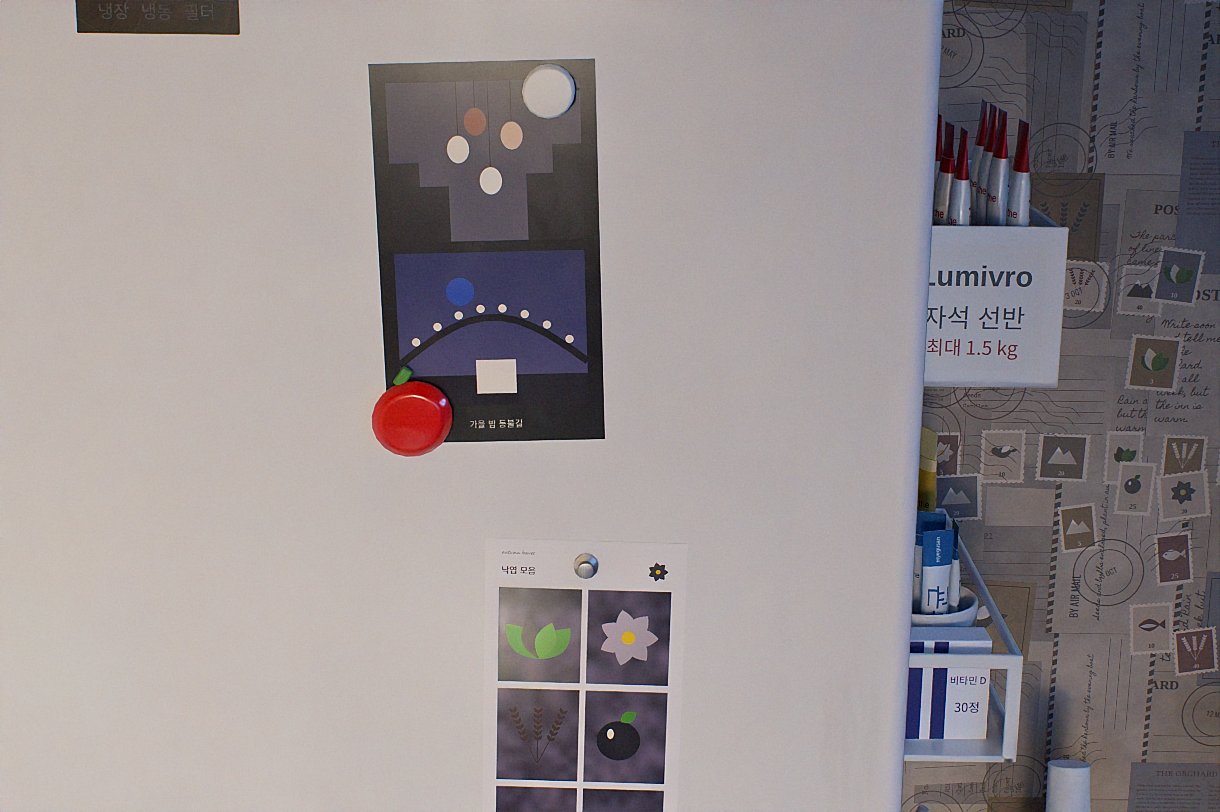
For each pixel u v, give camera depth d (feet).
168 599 2.836
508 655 2.850
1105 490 5.118
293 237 2.700
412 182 2.677
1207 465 5.097
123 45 2.636
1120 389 5.049
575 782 2.899
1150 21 4.814
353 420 2.765
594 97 2.645
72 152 2.674
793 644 2.842
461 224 2.691
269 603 2.836
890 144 2.658
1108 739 5.294
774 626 2.835
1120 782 5.325
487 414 2.758
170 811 2.921
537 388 2.748
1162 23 4.815
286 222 2.694
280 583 2.828
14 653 2.860
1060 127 4.882
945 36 4.829
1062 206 4.932
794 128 2.654
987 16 4.816
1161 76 4.847
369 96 2.650
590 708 2.869
